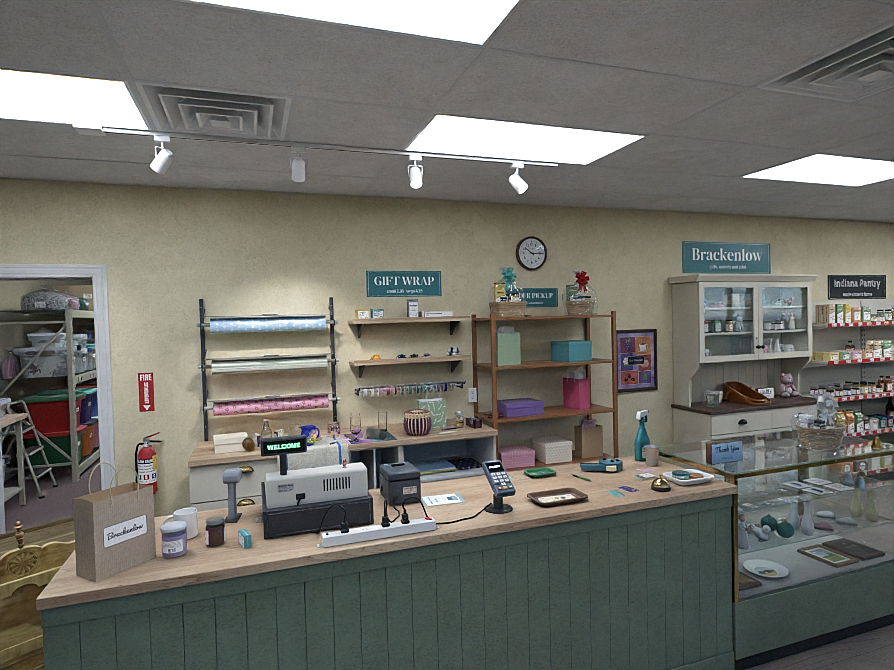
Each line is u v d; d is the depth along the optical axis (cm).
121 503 181.7
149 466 364.1
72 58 195.1
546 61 206.9
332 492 215.6
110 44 185.8
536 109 254.4
